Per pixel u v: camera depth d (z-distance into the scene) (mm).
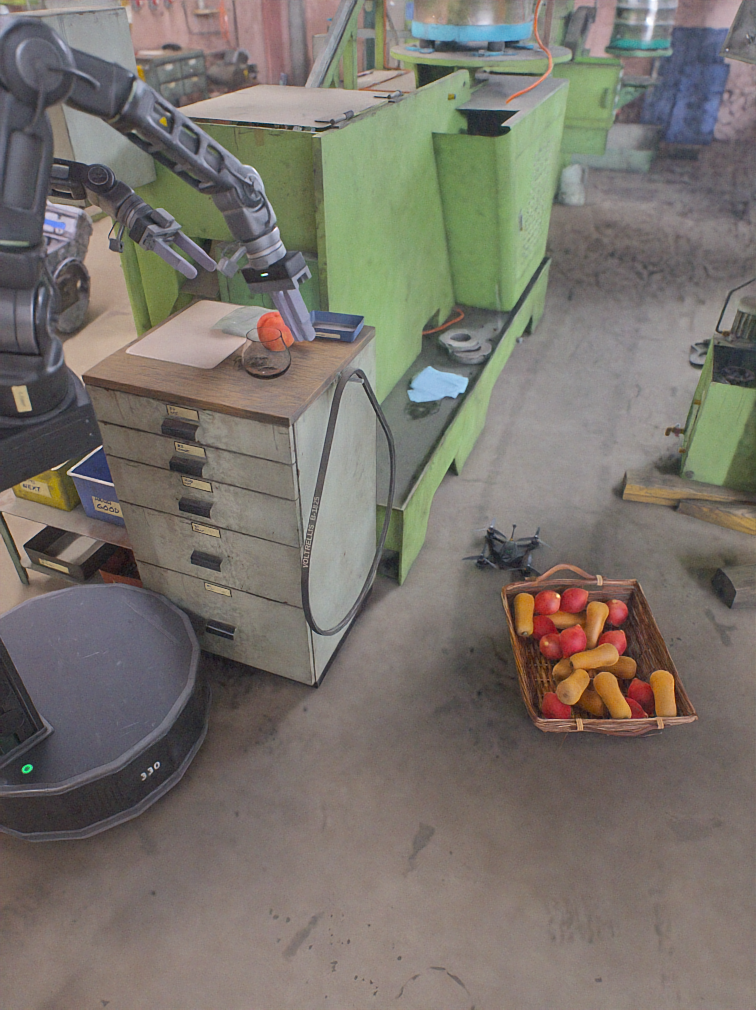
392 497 1971
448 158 2471
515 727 1794
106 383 1444
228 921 1436
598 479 2632
